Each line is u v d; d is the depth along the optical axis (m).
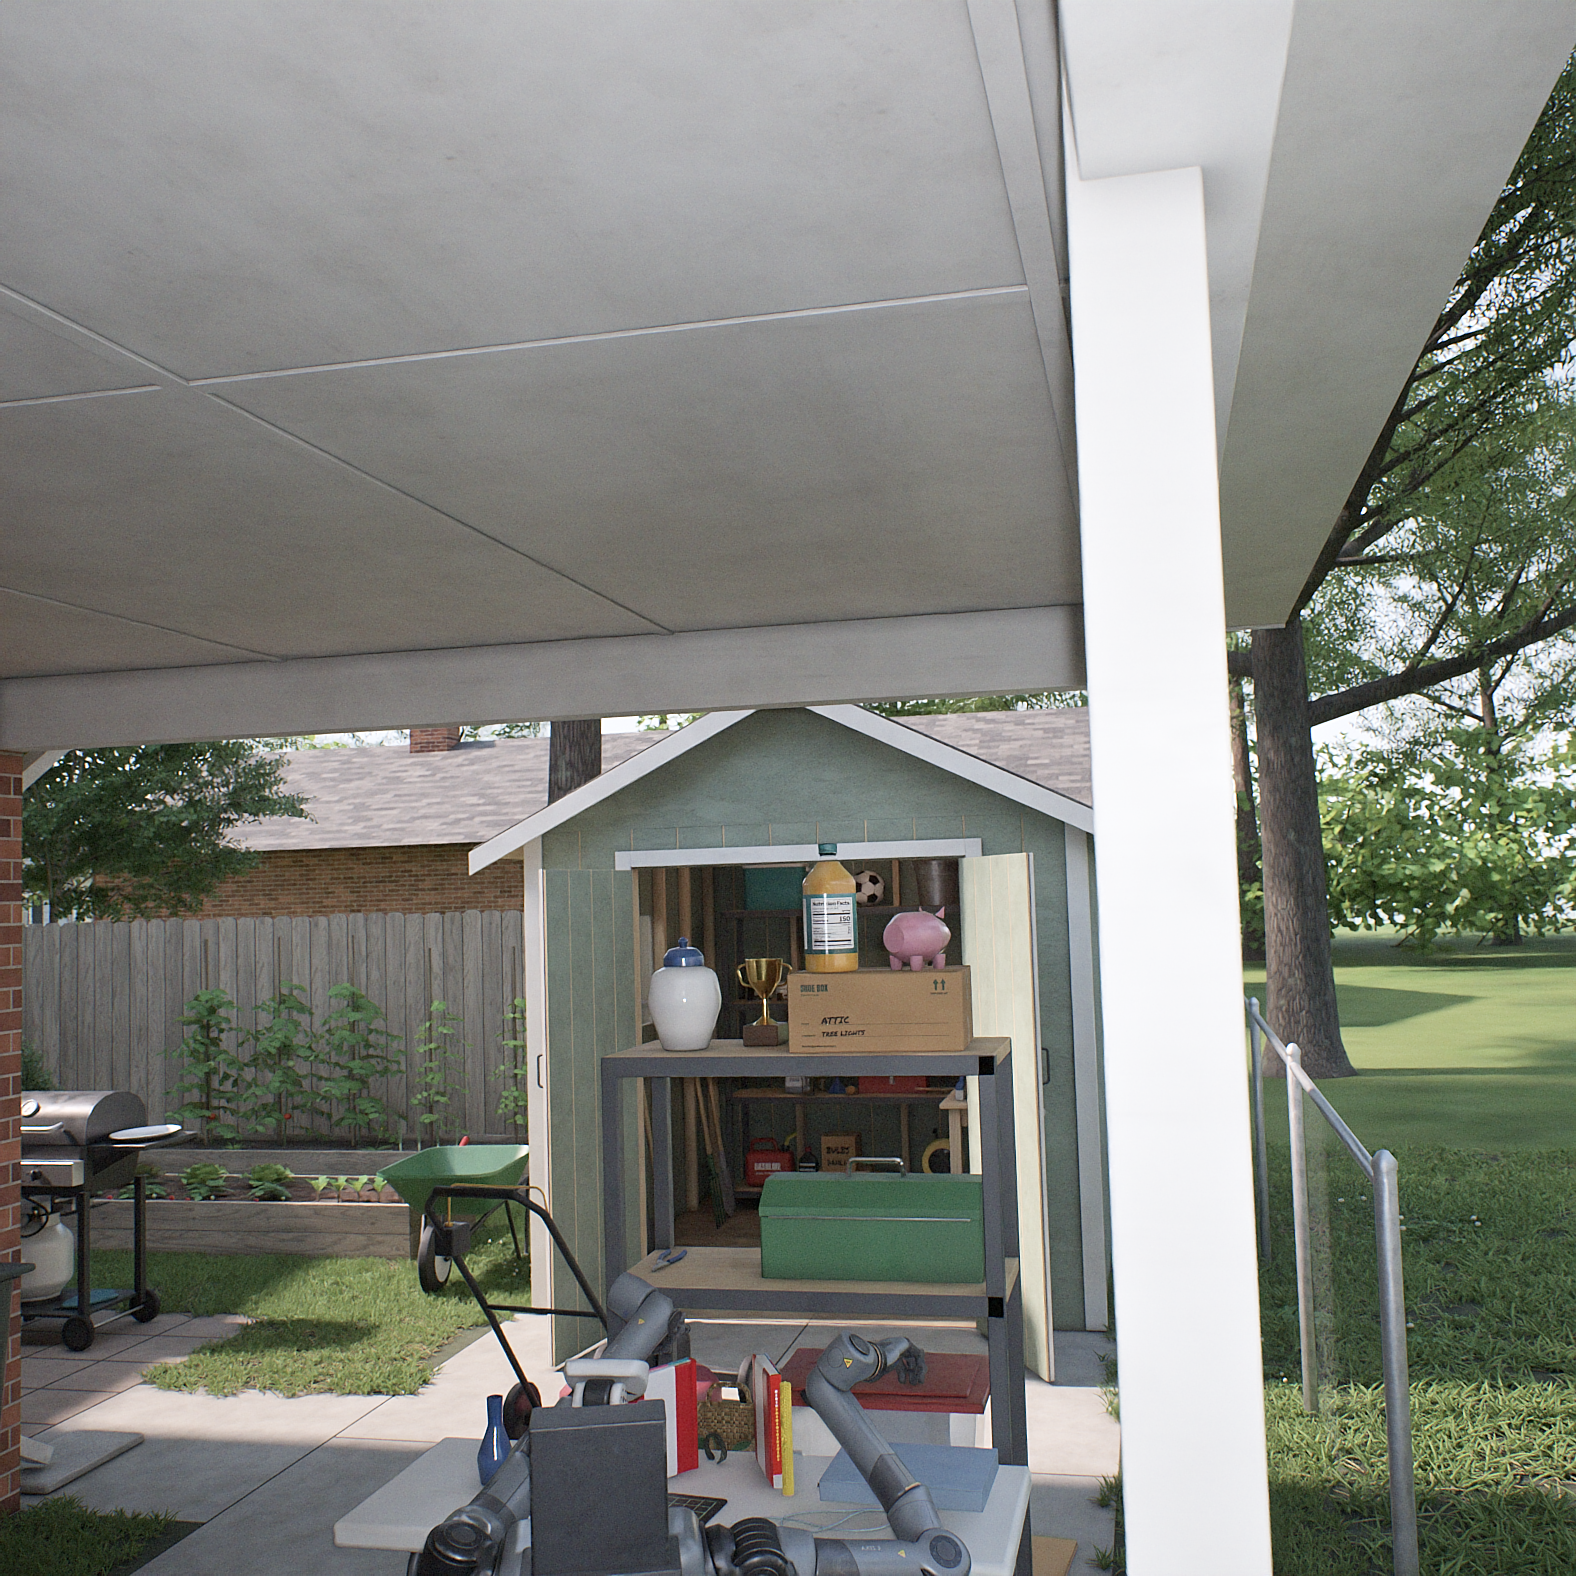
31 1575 4.303
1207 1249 1.110
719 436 2.547
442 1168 8.122
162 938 11.362
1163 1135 1.121
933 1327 6.564
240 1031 10.592
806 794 6.840
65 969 11.526
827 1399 2.560
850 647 4.302
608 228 1.744
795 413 2.437
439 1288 7.311
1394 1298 3.193
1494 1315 6.435
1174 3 0.941
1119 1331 1.120
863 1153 9.484
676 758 6.983
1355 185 1.693
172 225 1.702
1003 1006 6.118
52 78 1.396
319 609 3.918
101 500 2.823
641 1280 2.817
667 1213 3.517
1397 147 1.608
